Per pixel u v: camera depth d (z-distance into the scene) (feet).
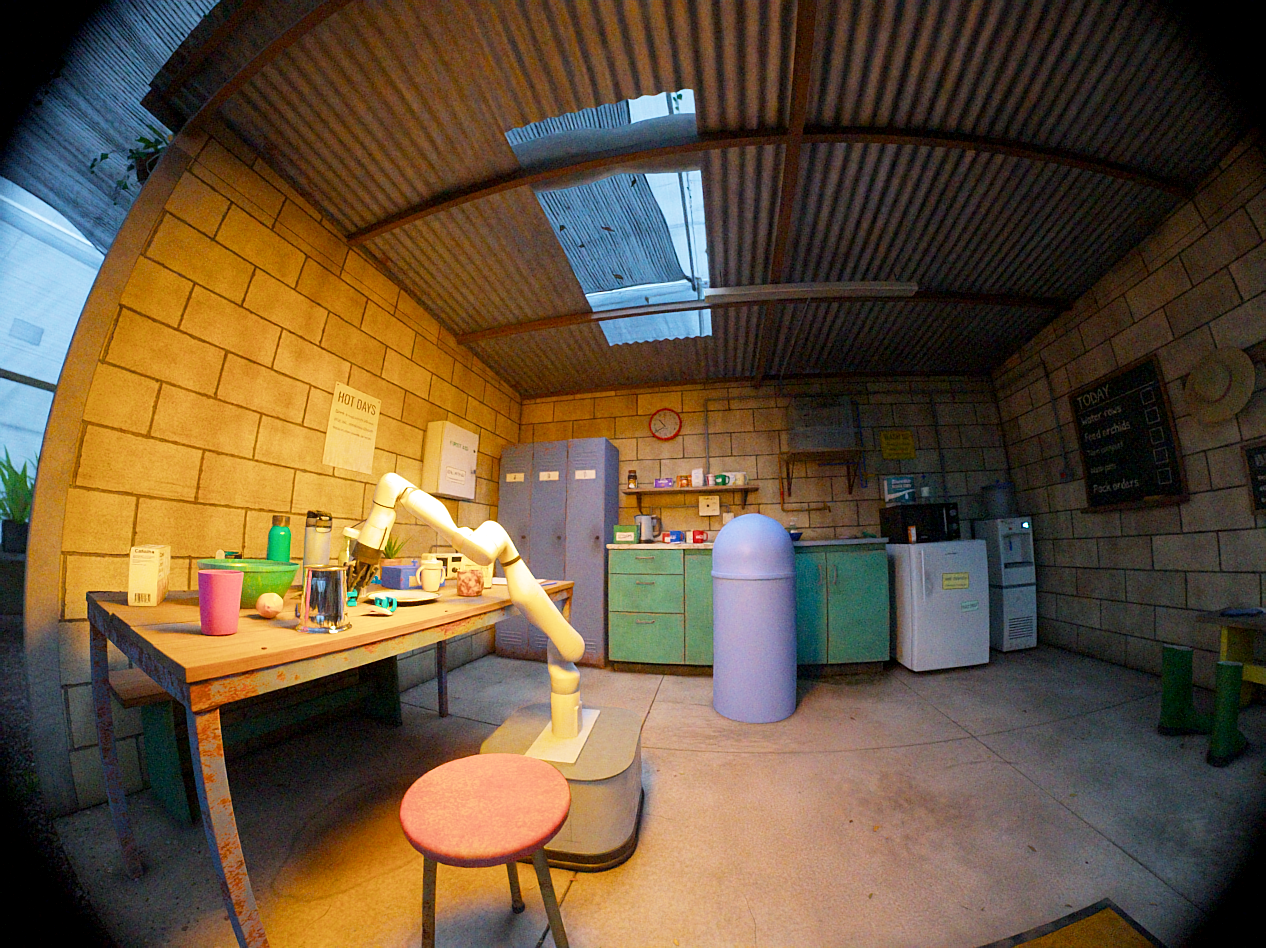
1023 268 5.235
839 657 7.079
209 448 3.245
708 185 4.763
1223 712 1.623
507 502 9.357
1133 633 4.299
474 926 1.835
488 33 2.712
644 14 2.636
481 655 8.644
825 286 5.868
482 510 9.193
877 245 5.496
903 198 4.526
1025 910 1.379
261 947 0.804
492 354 9.176
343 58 2.582
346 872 2.032
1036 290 5.644
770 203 4.960
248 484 3.746
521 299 7.236
